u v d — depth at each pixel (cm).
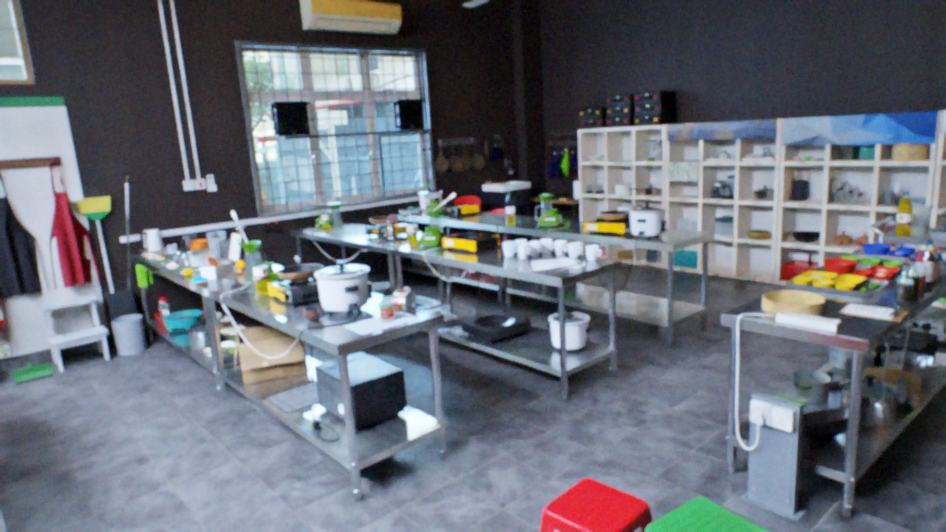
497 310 597.5
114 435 382.7
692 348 468.7
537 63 841.4
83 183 530.4
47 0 499.1
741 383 402.6
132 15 539.0
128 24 537.8
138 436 379.4
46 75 504.6
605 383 415.3
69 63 513.7
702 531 178.0
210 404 420.0
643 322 535.9
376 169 726.8
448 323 498.8
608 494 211.6
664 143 694.3
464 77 784.3
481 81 803.2
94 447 368.6
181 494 313.0
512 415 377.2
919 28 530.8
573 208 799.8
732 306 565.5
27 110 499.1
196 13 572.1
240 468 334.6
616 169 771.2
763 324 272.5
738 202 643.4
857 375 250.1
